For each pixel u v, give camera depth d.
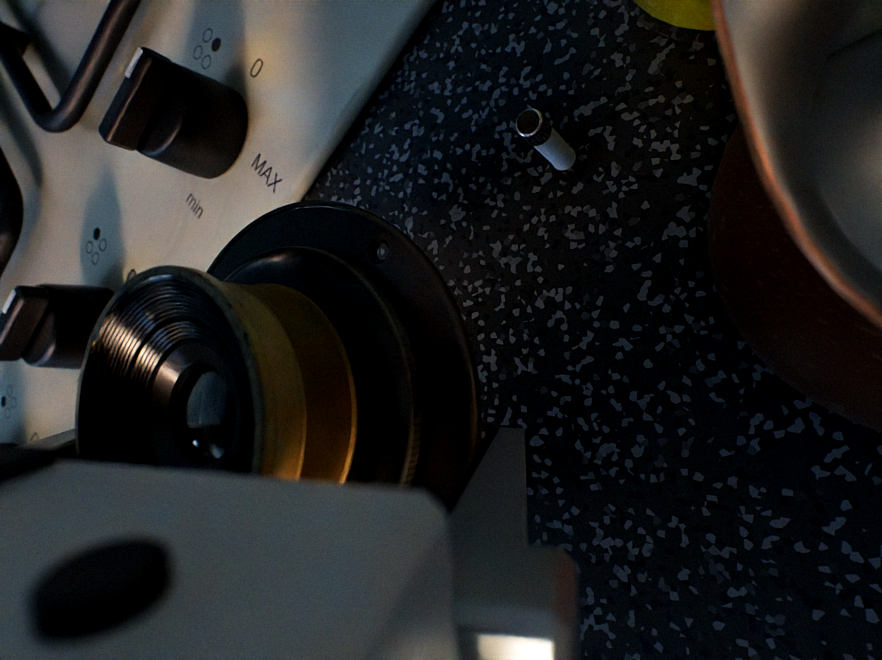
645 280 0.131
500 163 0.154
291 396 0.079
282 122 0.190
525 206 0.149
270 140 0.192
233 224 0.198
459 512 0.064
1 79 0.313
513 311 0.148
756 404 0.117
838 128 0.111
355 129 0.182
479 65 0.160
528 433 0.142
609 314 0.135
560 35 0.148
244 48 0.204
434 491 0.092
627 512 0.129
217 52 0.212
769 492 0.115
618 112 0.138
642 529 0.127
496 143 0.155
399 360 0.091
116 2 0.224
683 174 0.129
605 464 0.132
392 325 0.093
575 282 0.140
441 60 0.167
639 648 0.125
